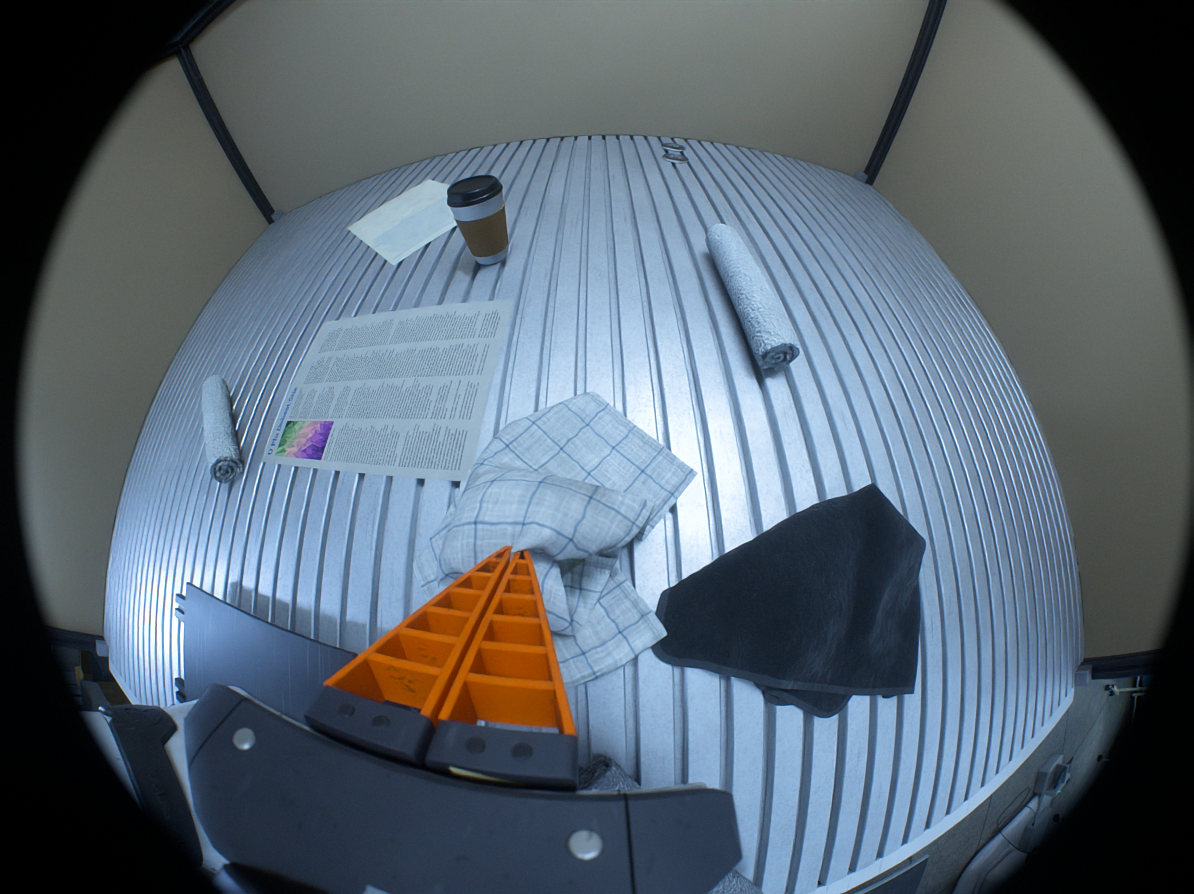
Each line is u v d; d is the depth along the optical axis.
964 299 0.409
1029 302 0.275
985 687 0.151
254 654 0.149
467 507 0.180
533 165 0.529
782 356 0.280
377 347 0.323
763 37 0.346
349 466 0.262
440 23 0.300
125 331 0.212
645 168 0.514
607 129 0.608
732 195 0.473
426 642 0.087
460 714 0.065
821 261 0.397
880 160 0.540
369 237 0.440
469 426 0.279
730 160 0.564
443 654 0.088
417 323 0.335
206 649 0.138
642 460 0.266
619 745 0.176
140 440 0.276
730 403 0.303
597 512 0.181
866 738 0.159
